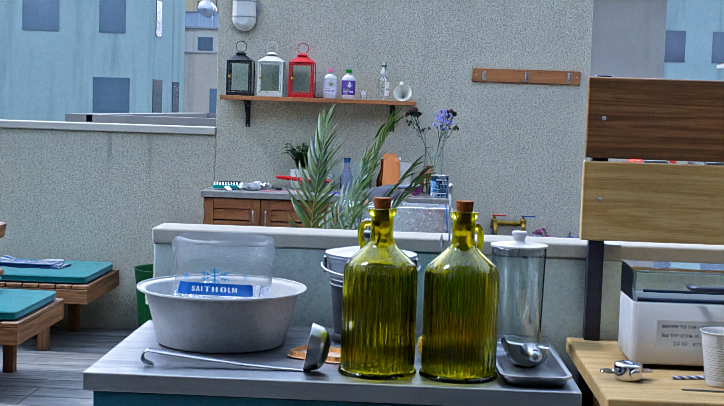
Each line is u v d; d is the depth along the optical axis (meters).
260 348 2.091
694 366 2.092
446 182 5.916
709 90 2.240
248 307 2.047
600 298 2.294
